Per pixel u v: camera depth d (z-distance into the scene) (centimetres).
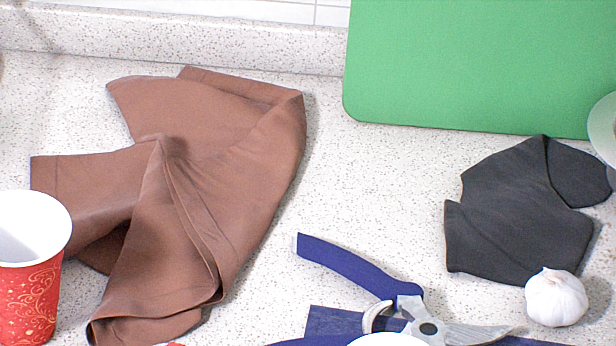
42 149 145.6
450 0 145.9
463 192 143.6
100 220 135.9
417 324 129.4
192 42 154.0
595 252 140.6
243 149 146.6
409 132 150.7
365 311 133.7
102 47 154.8
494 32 147.0
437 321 129.7
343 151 148.1
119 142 147.0
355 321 132.2
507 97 149.4
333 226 140.8
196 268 133.7
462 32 147.0
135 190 142.1
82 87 152.3
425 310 130.6
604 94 149.0
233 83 153.8
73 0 153.4
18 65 154.1
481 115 150.1
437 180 146.1
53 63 154.7
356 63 148.5
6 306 123.9
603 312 135.4
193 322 130.3
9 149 145.3
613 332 133.8
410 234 140.7
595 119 143.3
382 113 150.3
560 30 146.7
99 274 134.8
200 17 153.1
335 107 152.6
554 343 131.9
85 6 153.2
